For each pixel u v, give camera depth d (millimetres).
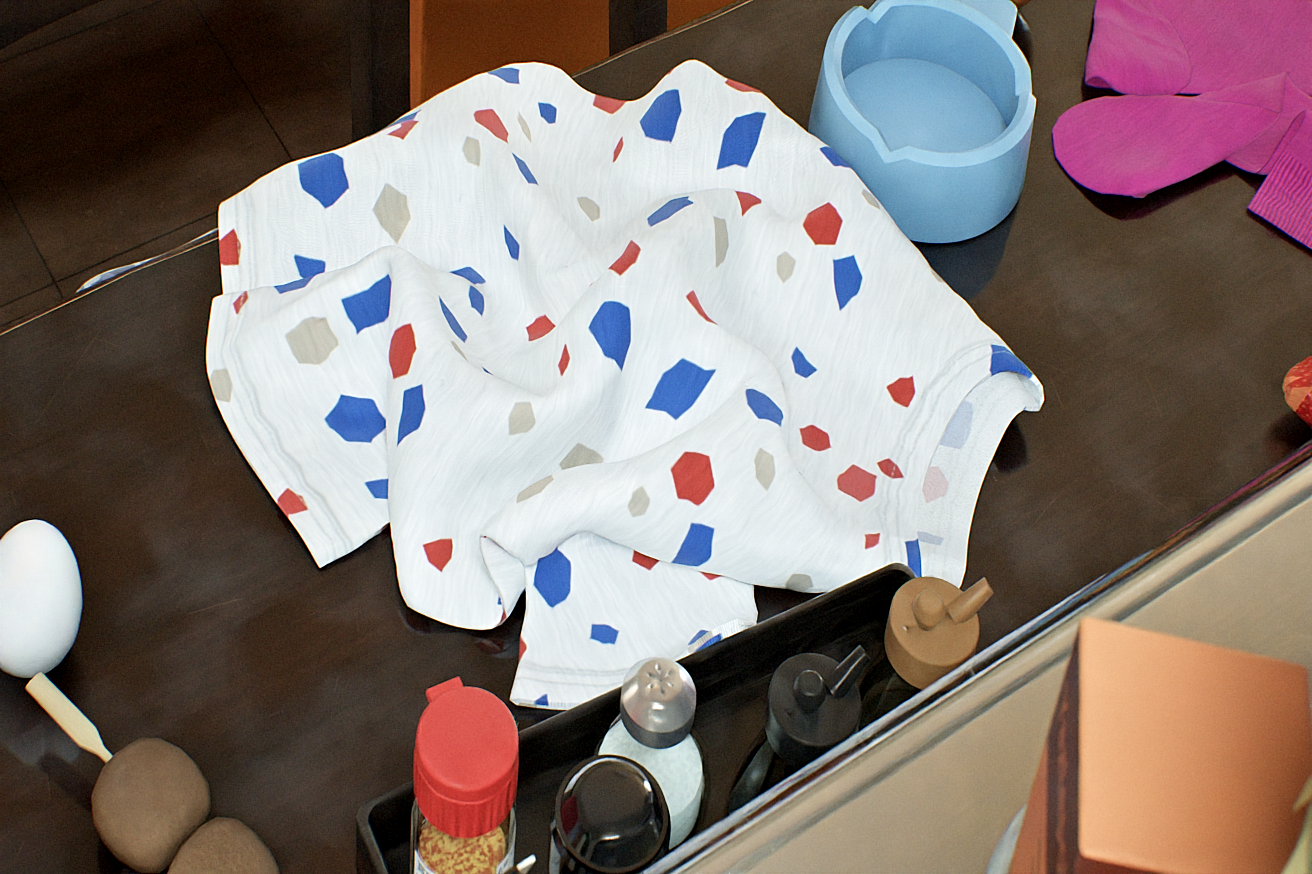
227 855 884
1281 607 659
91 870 898
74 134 2562
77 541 991
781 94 1214
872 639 999
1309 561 670
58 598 919
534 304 1082
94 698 945
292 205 1086
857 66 1217
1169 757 400
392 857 909
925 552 1020
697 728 961
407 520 988
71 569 926
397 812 901
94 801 895
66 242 2463
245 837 891
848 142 1149
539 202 1086
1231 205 1201
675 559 998
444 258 1102
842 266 1111
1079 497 1069
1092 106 1232
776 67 1227
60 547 922
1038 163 1204
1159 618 651
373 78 1535
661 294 1024
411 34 2422
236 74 2649
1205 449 1096
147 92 2615
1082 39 1269
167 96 2615
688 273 1043
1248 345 1141
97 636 963
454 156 1095
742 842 593
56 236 2467
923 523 1043
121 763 899
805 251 1103
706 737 959
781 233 1103
